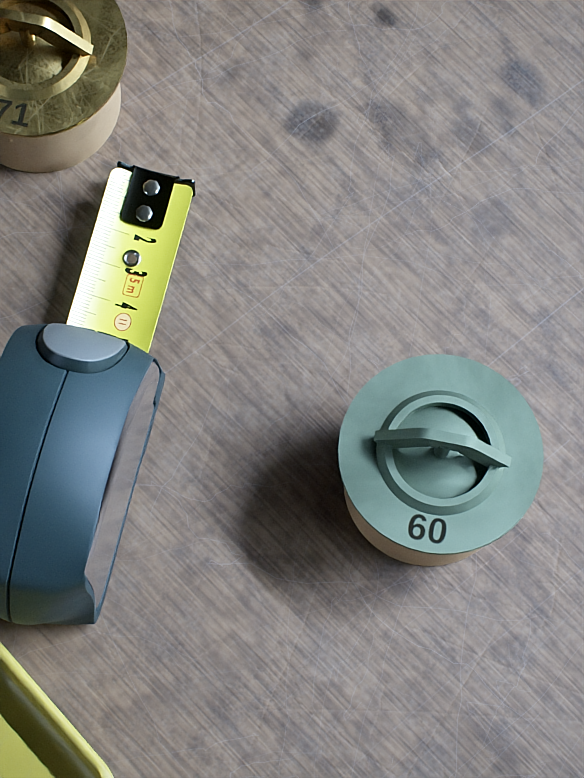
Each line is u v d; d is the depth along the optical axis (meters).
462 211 0.578
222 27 0.591
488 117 0.587
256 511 0.552
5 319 0.564
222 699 0.538
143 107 0.583
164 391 0.560
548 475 0.558
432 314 0.569
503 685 0.541
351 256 0.573
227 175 0.579
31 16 0.533
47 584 0.485
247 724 0.536
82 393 0.489
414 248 0.575
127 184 0.562
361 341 0.566
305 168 0.580
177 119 0.583
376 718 0.538
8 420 0.484
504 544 0.552
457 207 0.579
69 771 0.527
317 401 0.561
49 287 0.567
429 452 0.520
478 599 0.548
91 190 0.576
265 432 0.558
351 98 0.587
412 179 0.580
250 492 0.553
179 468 0.554
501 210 0.579
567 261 0.575
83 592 0.495
